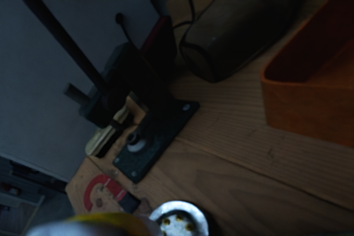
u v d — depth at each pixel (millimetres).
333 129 105
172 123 258
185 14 298
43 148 501
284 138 145
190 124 243
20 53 336
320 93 92
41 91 399
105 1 310
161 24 215
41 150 503
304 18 147
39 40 329
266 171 152
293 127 131
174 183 243
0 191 2730
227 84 206
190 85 258
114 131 377
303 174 128
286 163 140
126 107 349
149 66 205
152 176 283
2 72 350
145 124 275
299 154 133
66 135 494
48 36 328
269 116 142
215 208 186
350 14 101
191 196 216
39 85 389
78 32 336
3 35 307
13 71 355
